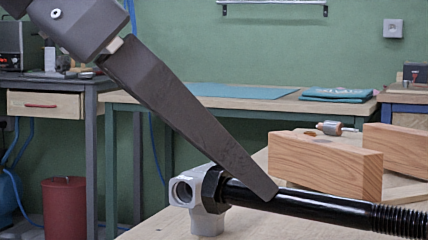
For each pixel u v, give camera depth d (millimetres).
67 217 3711
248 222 1094
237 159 450
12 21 3852
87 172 3510
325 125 1912
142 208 4064
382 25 3544
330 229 1063
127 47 413
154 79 419
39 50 4008
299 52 3693
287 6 3682
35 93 3547
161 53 3937
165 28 3911
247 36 3770
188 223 1085
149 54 416
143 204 4091
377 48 3566
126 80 414
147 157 4045
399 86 3241
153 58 417
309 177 1265
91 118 3465
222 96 3177
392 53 3546
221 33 3813
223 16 3797
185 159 3972
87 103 3462
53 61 3826
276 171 1348
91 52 401
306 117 2966
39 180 4292
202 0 3823
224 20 3799
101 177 4155
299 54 3694
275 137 1344
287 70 3725
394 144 1414
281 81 3743
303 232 1047
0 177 3896
